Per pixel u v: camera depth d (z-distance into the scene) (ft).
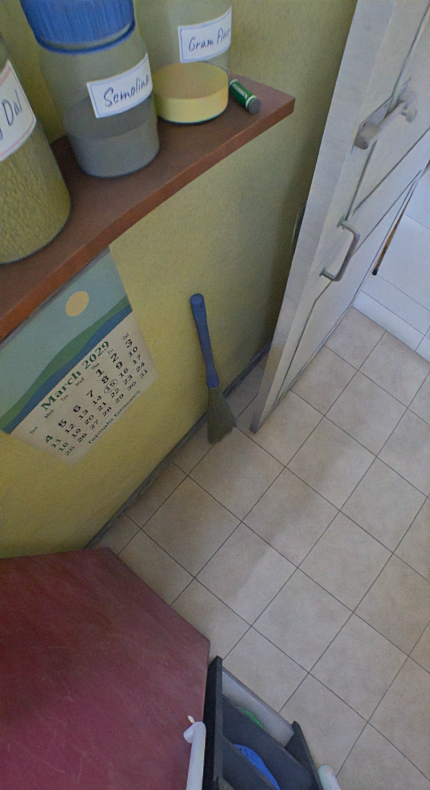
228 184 1.998
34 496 2.498
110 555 4.130
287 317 2.428
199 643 3.636
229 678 3.982
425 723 3.918
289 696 4.055
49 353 1.704
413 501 4.907
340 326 5.894
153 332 2.469
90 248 0.880
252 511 4.897
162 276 2.113
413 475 5.037
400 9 0.872
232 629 4.361
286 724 3.829
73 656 1.814
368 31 0.903
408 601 4.433
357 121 1.125
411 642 4.247
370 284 6.205
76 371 1.988
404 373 5.602
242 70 1.442
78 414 2.291
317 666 4.179
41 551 3.273
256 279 3.384
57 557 2.862
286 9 1.397
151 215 1.676
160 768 1.532
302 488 5.000
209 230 2.182
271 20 1.373
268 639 4.312
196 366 3.602
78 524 3.685
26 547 2.919
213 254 2.425
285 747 3.689
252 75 1.510
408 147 2.093
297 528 4.812
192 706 2.269
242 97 1.042
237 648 4.275
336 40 1.811
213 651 4.262
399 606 4.415
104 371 2.233
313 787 2.944
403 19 0.922
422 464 5.091
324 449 5.189
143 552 4.706
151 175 0.949
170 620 3.650
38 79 0.883
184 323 2.769
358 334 5.844
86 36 0.630
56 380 1.884
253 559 4.676
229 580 4.582
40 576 2.337
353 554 4.676
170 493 4.984
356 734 3.889
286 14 1.415
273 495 4.970
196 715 2.194
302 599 4.485
